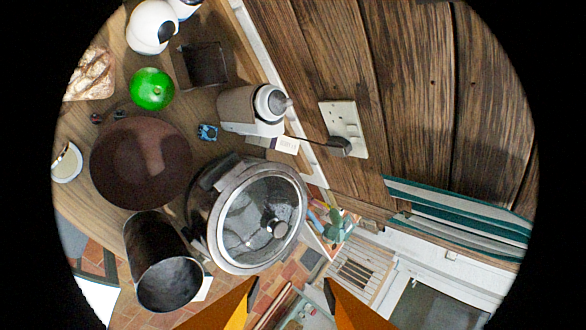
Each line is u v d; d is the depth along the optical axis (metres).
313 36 0.347
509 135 0.250
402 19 0.244
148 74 0.318
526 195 0.282
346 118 0.425
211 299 1.660
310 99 0.469
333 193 0.735
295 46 0.386
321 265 2.741
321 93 0.435
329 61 0.365
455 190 0.385
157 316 1.355
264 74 0.490
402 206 0.534
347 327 0.080
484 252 0.362
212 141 0.492
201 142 0.475
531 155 0.244
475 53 0.216
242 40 0.433
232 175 0.372
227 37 0.451
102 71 0.255
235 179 0.378
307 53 0.382
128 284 1.187
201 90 0.448
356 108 0.399
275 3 0.340
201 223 0.387
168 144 0.416
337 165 0.592
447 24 0.214
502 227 0.310
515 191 0.295
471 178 0.342
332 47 0.341
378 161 0.473
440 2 0.197
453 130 0.315
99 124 0.325
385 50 0.289
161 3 0.268
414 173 0.427
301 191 0.512
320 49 0.358
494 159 0.290
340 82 0.384
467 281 1.877
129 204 0.365
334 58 0.355
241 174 0.385
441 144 0.339
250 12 0.387
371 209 0.646
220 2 0.382
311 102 0.474
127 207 0.358
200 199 0.405
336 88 0.401
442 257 2.151
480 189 0.343
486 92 0.238
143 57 0.356
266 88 0.363
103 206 0.364
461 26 0.205
